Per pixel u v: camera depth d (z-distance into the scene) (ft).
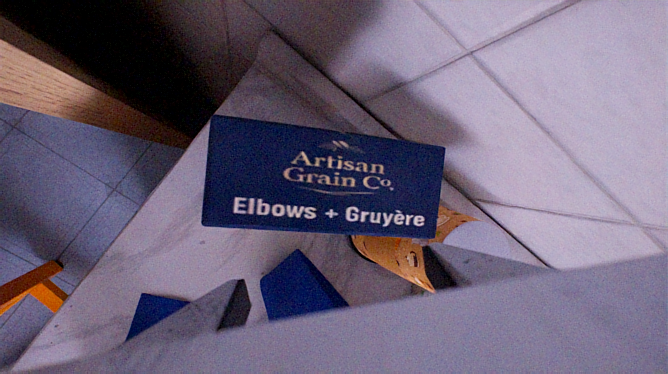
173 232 1.067
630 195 0.614
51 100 0.953
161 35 2.131
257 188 0.451
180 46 2.052
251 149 0.448
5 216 3.268
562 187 0.731
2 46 0.690
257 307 1.150
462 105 0.697
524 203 0.922
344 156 0.482
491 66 0.548
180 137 2.807
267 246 1.146
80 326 1.018
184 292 1.087
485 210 1.168
